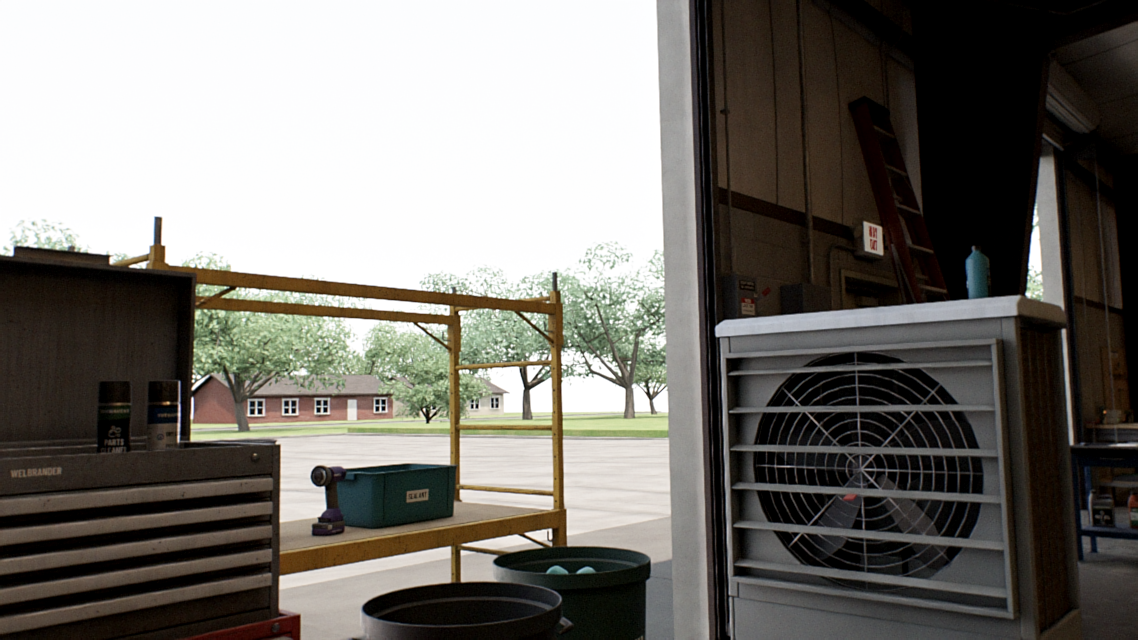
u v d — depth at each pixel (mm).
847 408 3521
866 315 3519
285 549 3088
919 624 3335
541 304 4066
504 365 4350
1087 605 5678
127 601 1614
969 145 7016
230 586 1759
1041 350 3520
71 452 1958
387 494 3603
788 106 5901
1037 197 10687
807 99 6124
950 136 7116
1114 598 5854
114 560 1634
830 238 5849
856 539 4146
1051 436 3516
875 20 6704
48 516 1559
